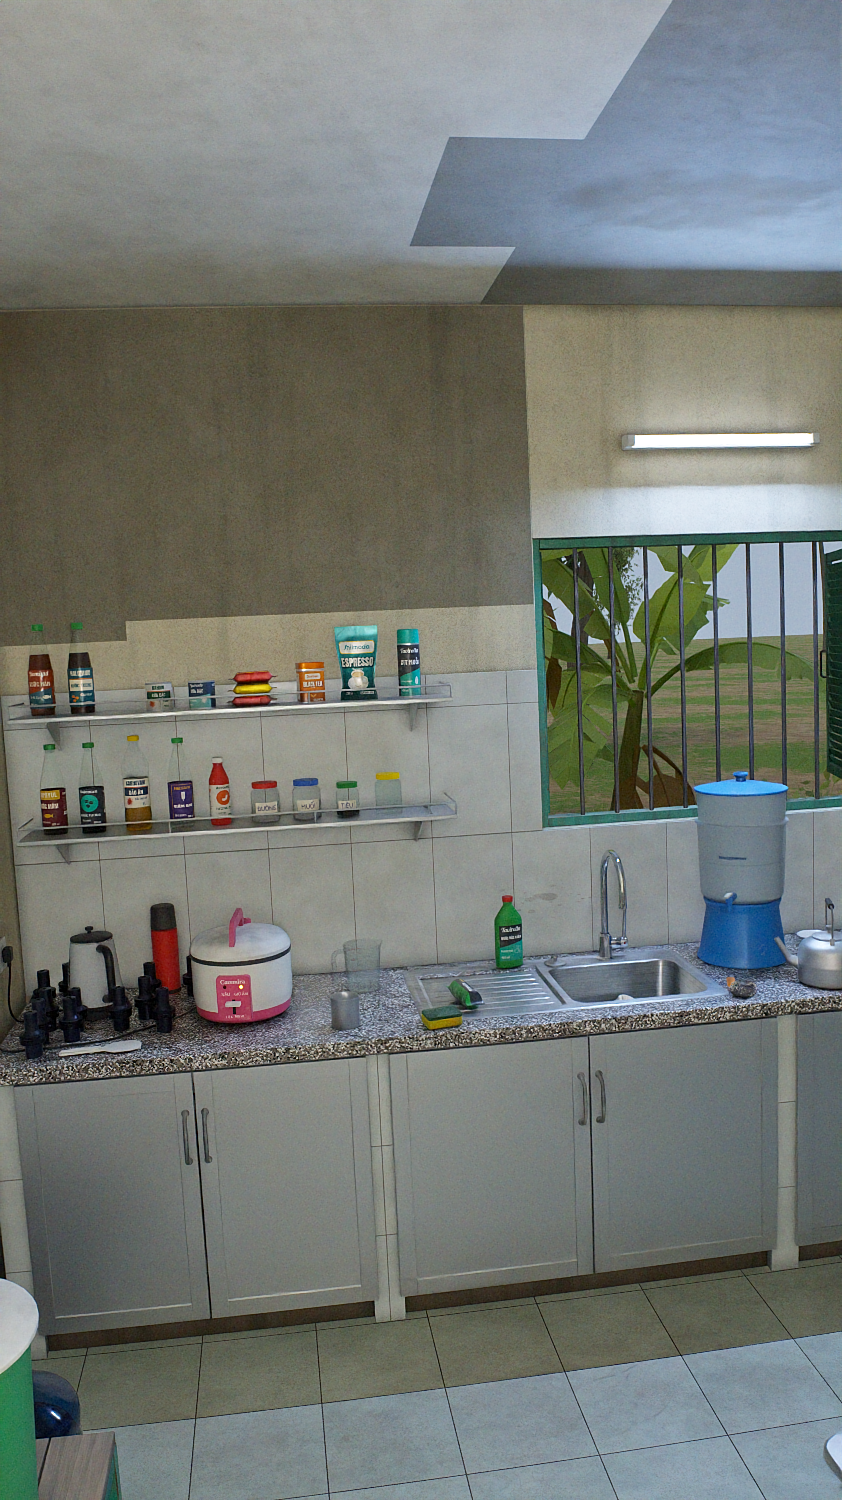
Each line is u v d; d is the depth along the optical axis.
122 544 3.279
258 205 2.506
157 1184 2.855
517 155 2.299
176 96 1.976
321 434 3.327
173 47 1.808
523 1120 2.973
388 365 3.334
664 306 3.430
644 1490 2.330
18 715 3.274
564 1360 2.784
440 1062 2.918
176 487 3.284
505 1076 2.954
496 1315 2.990
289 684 3.373
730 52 1.898
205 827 3.234
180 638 3.327
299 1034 2.935
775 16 1.783
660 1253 3.057
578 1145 2.993
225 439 3.290
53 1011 3.019
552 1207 3.008
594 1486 2.350
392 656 3.417
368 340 3.319
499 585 3.442
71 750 3.304
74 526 3.255
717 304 3.443
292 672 3.381
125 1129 2.830
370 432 3.345
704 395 3.473
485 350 3.369
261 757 3.382
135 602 3.299
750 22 1.800
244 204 2.496
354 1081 2.891
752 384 3.491
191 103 2.006
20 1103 2.780
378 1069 2.912
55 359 3.204
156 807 3.354
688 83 2.008
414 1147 2.939
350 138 2.186
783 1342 2.806
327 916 3.455
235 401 3.284
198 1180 2.860
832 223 2.757
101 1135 2.823
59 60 1.826
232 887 3.407
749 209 2.648
